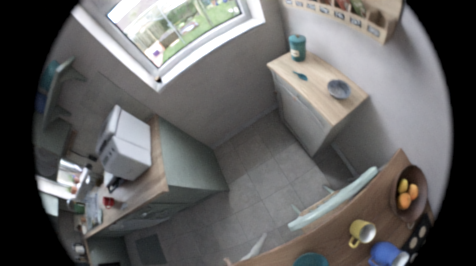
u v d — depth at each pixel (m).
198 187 0.894
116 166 0.522
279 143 1.412
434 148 0.176
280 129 1.470
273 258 0.428
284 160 1.323
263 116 1.606
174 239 1.327
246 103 1.310
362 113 0.609
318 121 0.674
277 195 1.208
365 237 0.292
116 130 0.521
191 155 1.082
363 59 0.407
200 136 1.377
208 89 0.981
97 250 0.883
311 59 0.699
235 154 1.537
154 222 1.249
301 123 0.955
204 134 1.383
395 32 0.180
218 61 0.832
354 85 0.539
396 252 0.144
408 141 0.332
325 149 1.212
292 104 0.887
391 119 0.408
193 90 0.923
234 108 1.288
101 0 0.225
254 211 1.215
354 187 0.337
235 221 1.228
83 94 0.444
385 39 0.207
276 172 1.303
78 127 0.528
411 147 0.319
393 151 0.455
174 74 0.784
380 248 0.225
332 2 0.271
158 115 0.919
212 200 1.402
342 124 0.685
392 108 0.377
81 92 0.426
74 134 0.518
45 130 0.232
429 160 0.210
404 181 0.285
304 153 1.277
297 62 0.724
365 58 0.393
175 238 1.330
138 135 0.669
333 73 0.610
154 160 0.685
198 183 0.927
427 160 0.222
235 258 1.050
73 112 0.447
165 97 0.845
